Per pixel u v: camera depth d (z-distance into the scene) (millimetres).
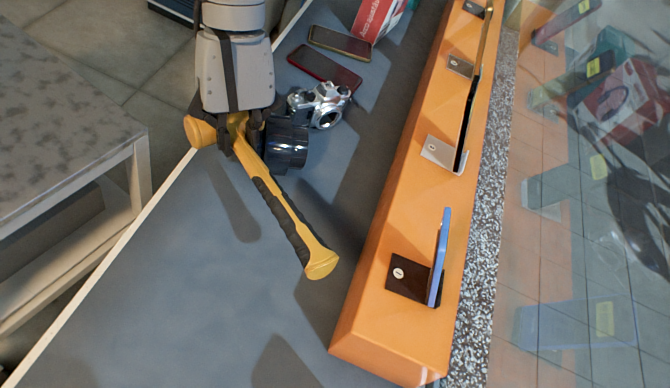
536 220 1732
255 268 673
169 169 1369
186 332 592
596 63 2660
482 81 952
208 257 660
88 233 965
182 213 687
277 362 605
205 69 530
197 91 563
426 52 1150
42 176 687
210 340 595
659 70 2867
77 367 533
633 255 1788
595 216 1854
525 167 1897
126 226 1014
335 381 614
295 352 620
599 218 1854
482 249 870
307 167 814
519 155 1931
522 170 1880
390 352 553
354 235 761
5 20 836
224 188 736
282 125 710
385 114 963
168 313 598
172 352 573
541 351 1399
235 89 555
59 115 756
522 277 1547
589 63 2633
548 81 2369
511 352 1365
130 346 562
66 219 904
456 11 1094
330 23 1093
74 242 946
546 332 1446
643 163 2193
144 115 1455
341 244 743
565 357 1413
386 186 806
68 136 739
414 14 1241
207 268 650
